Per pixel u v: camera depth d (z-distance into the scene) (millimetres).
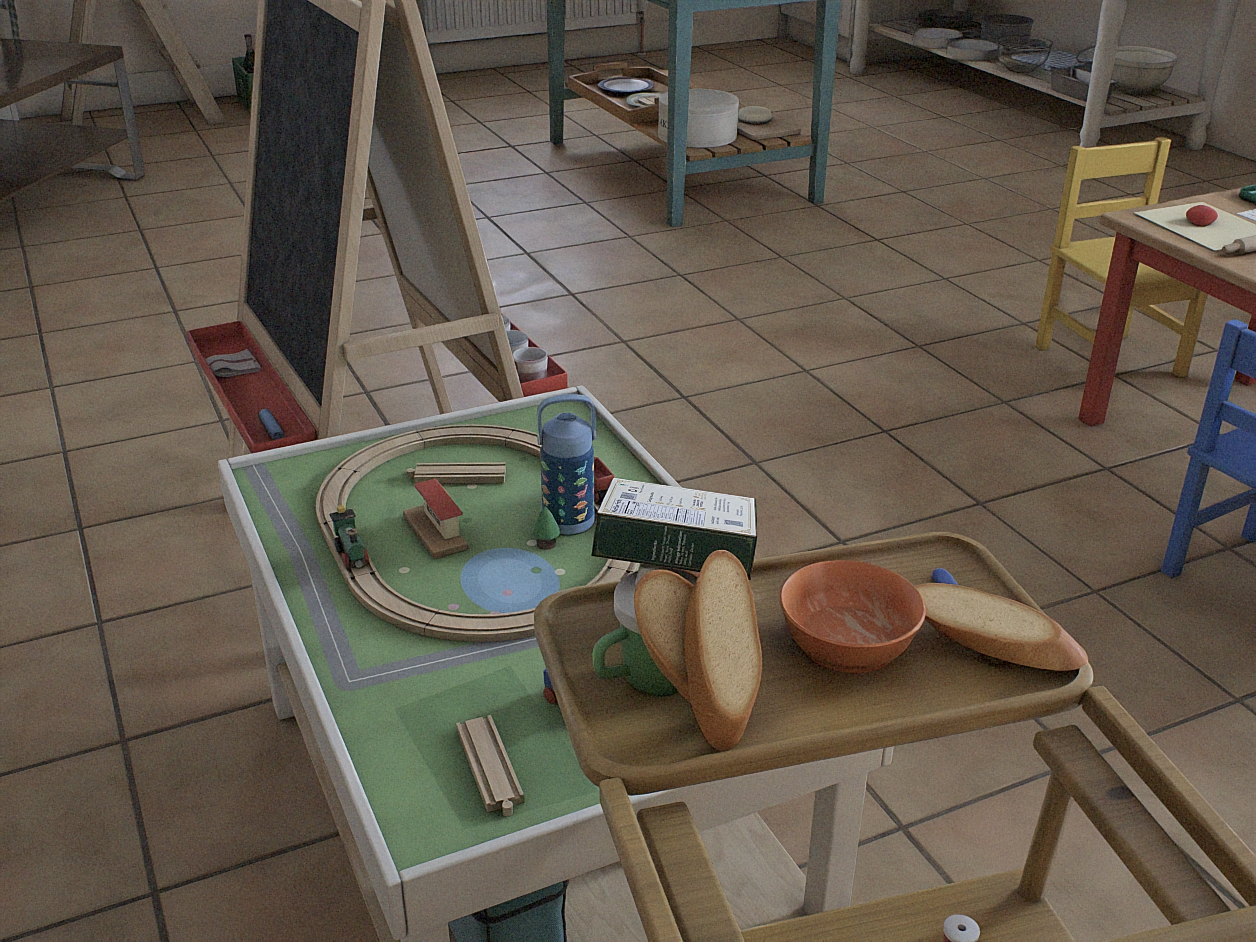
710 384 3230
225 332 2525
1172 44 5026
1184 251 2654
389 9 1928
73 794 2023
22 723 2162
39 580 2508
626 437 2034
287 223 2262
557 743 1460
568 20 5890
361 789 1381
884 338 3465
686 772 994
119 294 3692
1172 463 2910
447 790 1397
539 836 1330
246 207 2462
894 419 3079
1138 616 2427
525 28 5822
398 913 1295
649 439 2991
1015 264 3922
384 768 1425
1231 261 2601
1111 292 2897
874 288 3755
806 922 1098
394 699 1522
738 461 2908
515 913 1511
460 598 1692
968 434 3018
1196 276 2690
